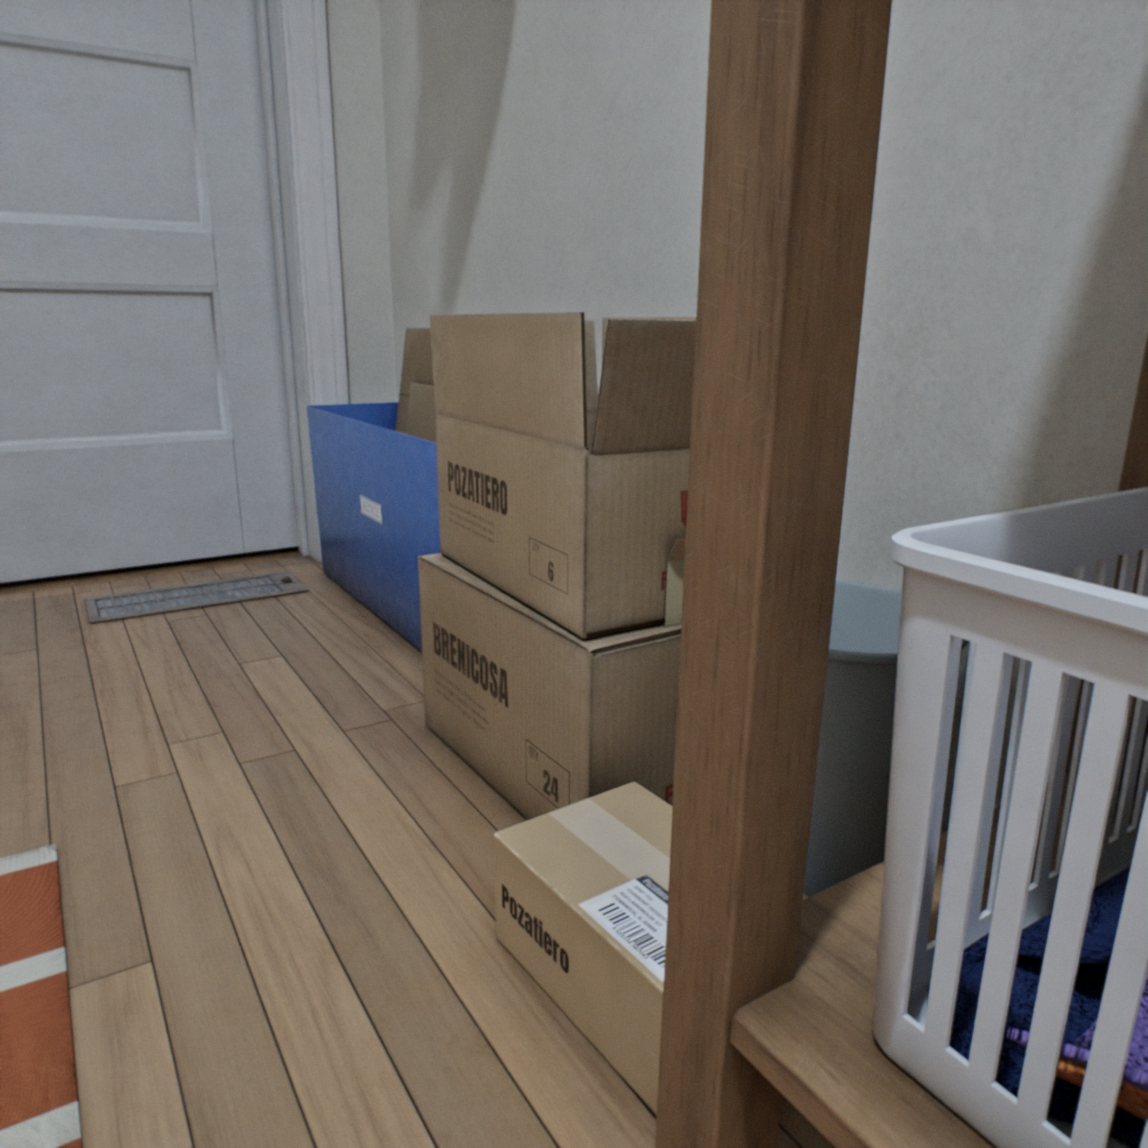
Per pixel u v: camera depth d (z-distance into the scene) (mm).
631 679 672
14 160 1309
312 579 1513
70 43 1302
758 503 283
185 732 941
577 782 690
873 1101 302
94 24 1311
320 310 1491
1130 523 358
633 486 645
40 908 647
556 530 672
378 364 1579
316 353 1508
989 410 621
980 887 354
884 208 670
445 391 828
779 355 269
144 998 567
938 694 270
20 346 1373
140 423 1494
